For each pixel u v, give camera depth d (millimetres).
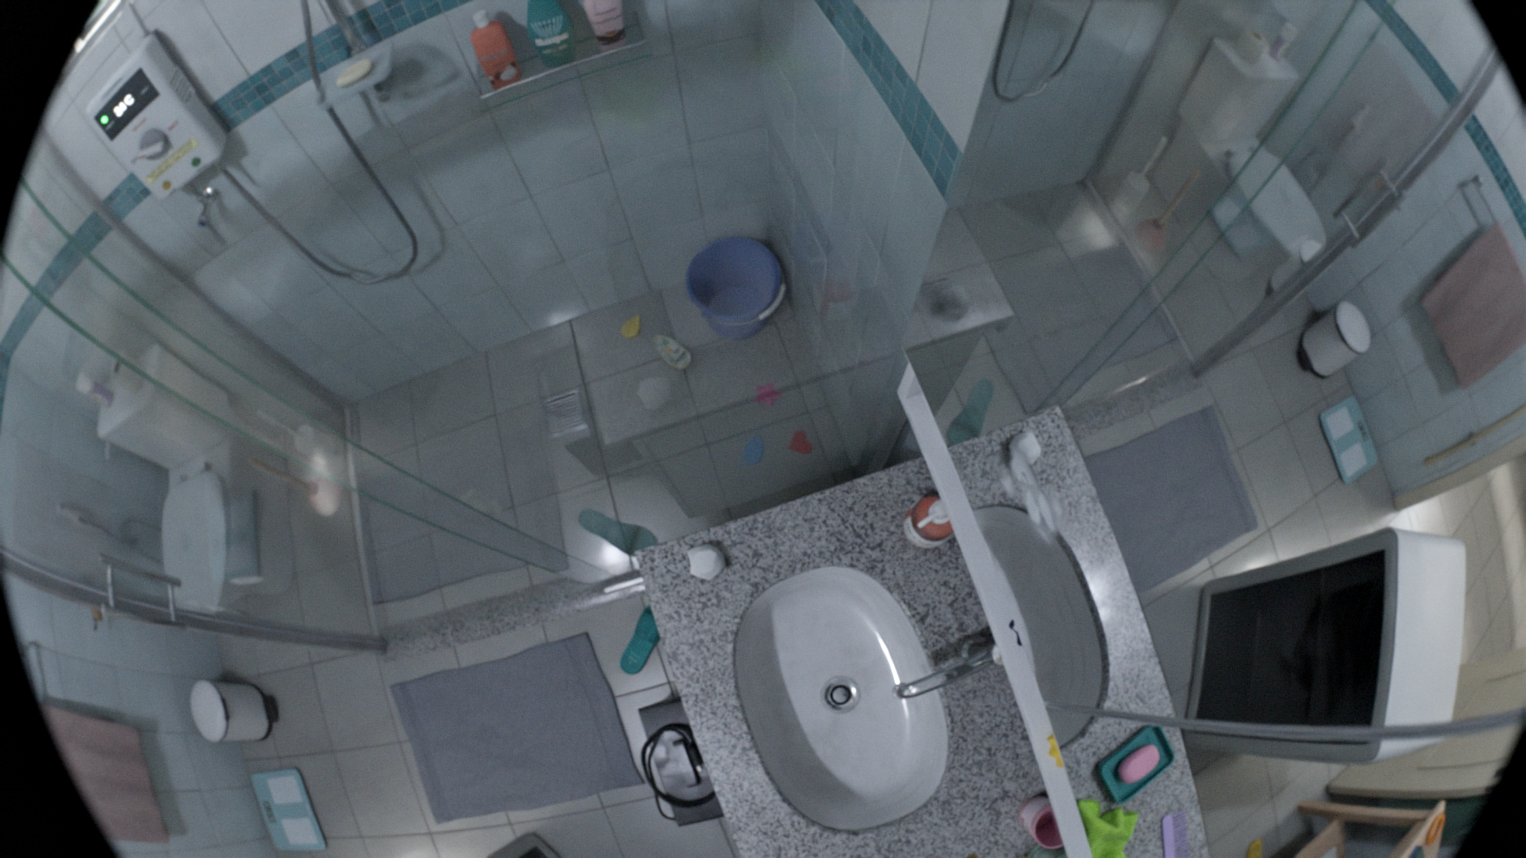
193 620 878
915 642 967
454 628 1695
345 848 1422
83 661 856
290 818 1414
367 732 1577
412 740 1571
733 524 974
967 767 846
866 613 1070
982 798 828
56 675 681
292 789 1455
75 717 664
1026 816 777
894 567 951
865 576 991
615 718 1623
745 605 934
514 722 1613
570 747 1593
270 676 1610
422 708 1611
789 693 1033
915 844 807
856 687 1036
